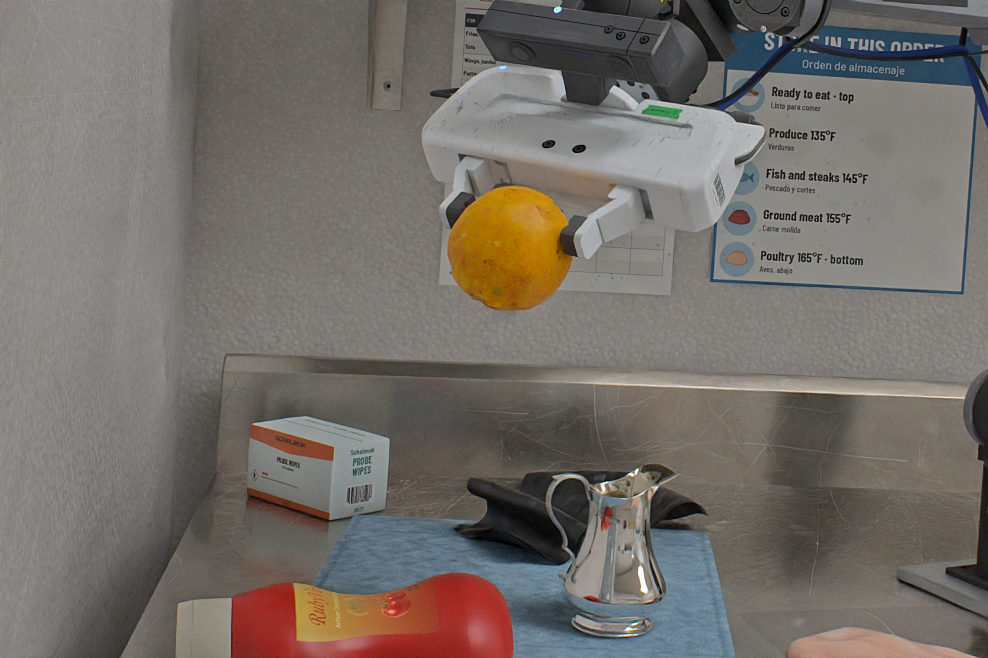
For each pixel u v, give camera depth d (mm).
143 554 1316
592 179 944
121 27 1064
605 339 1527
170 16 1273
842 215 1555
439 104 1493
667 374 1497
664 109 962
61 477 963
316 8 1473
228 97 1465
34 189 844
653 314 1533
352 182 1485
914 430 1526
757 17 1034
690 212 908
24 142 816
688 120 949
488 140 972
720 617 1091
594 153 940
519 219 897
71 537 1007
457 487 1421
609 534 1035
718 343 1544
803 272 1552
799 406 1508
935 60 1562
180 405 1470
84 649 1081
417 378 1453
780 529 1349
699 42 1026
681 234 1534
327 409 1442
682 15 1041
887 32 1554
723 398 1497
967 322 1581
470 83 1017
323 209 1482
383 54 1479
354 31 1479
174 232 1368
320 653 881
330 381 1441
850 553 1289
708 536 1295
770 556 1264
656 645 1026
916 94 1561
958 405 1532
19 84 798
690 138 934
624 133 951
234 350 1475
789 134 1543
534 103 1000
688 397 1492
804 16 1059
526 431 1470
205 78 1461
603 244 1521
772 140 1541
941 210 1570
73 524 1011
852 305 1563
